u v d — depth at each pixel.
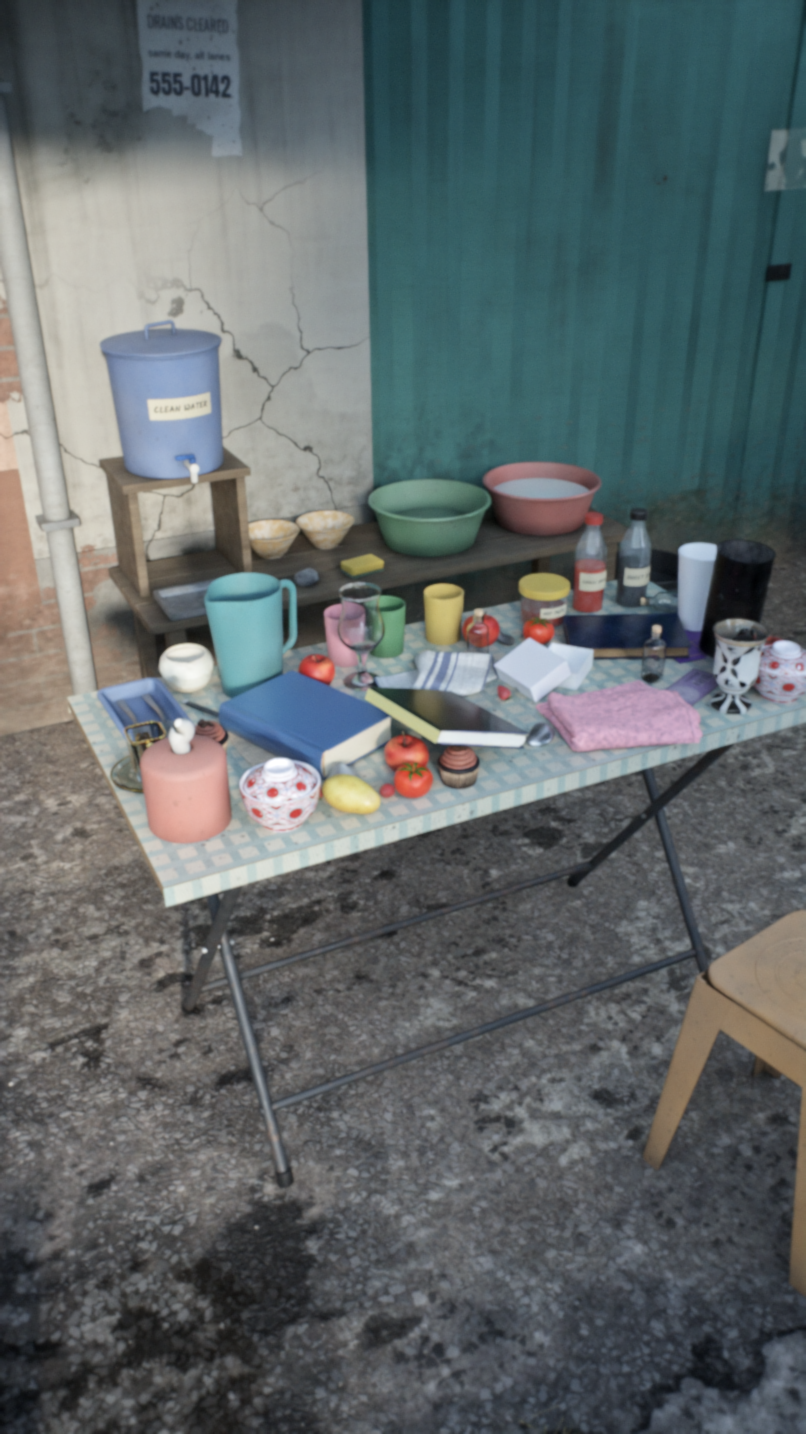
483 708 1.939
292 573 3.220
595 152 3.499
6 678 3.323
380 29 3.082
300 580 3.139
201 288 3.094
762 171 3.756
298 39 2.938
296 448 3.405
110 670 3.450
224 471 3.023
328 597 3.120
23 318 2.869
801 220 3.914
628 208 3.624
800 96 3.690
